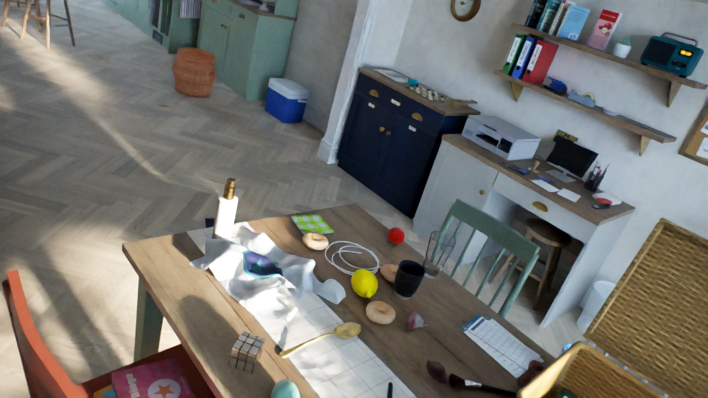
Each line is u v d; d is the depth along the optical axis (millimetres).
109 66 4975
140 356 1525
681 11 2657
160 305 1223
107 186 3015
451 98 3735
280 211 3301
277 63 5164
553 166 3228
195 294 1276
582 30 3037
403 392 1166
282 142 4394
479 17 3536
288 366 1145
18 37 5027
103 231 2619
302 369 1147
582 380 1179
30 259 2295
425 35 3898
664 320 1104
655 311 1116
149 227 2758
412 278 1438
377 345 1286
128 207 2876
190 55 4647
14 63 4378
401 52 4096
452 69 3753
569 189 2885
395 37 4031
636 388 1095
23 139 3248
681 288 1089
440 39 3800
